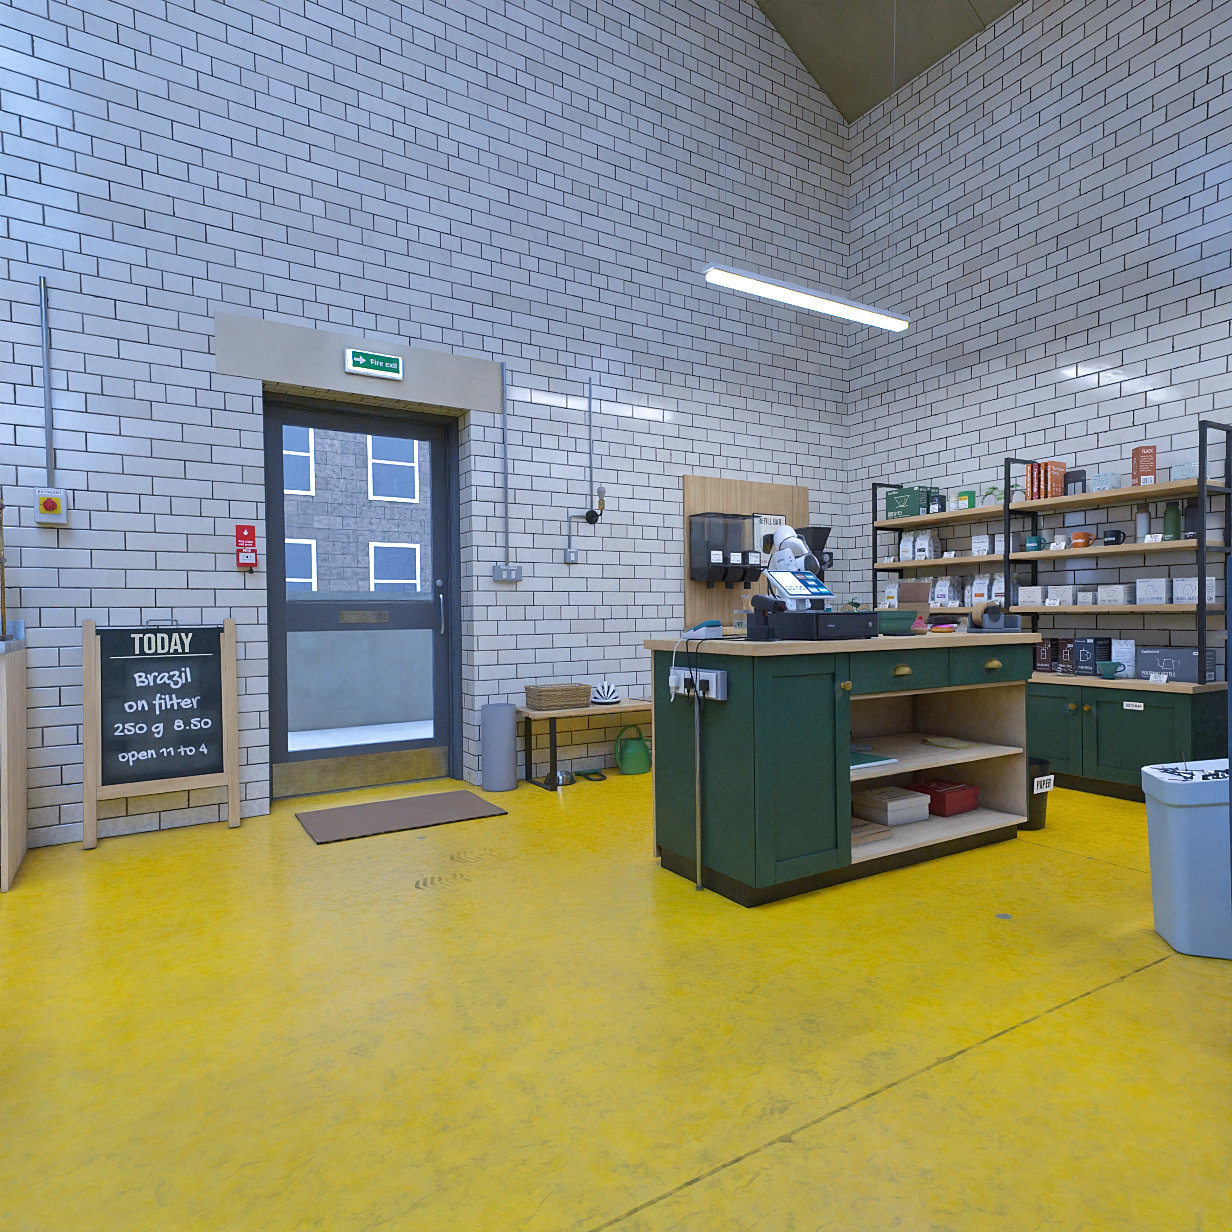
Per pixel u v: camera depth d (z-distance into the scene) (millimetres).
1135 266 4444
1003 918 2562
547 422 4795
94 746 3502
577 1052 1801
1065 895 2768
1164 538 4212
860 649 2786
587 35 4933
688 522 5334
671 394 5285
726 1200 1358
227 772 3754
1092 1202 1364
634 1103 1617
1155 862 2427
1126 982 2138
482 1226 1310
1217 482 4031
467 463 4592
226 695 3790
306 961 2295
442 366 4442
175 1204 1380
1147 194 4397
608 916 2588
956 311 5372
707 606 5424
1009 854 3221
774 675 2612
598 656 4994
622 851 3283
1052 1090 1665
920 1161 1453
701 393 5419
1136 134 4446
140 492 3690
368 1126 1562
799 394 5907
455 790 4456
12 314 3454
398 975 2193
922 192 5597
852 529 6155
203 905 2757
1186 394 4237
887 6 5320
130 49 3683
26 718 3470
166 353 3745
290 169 4031
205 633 3783
